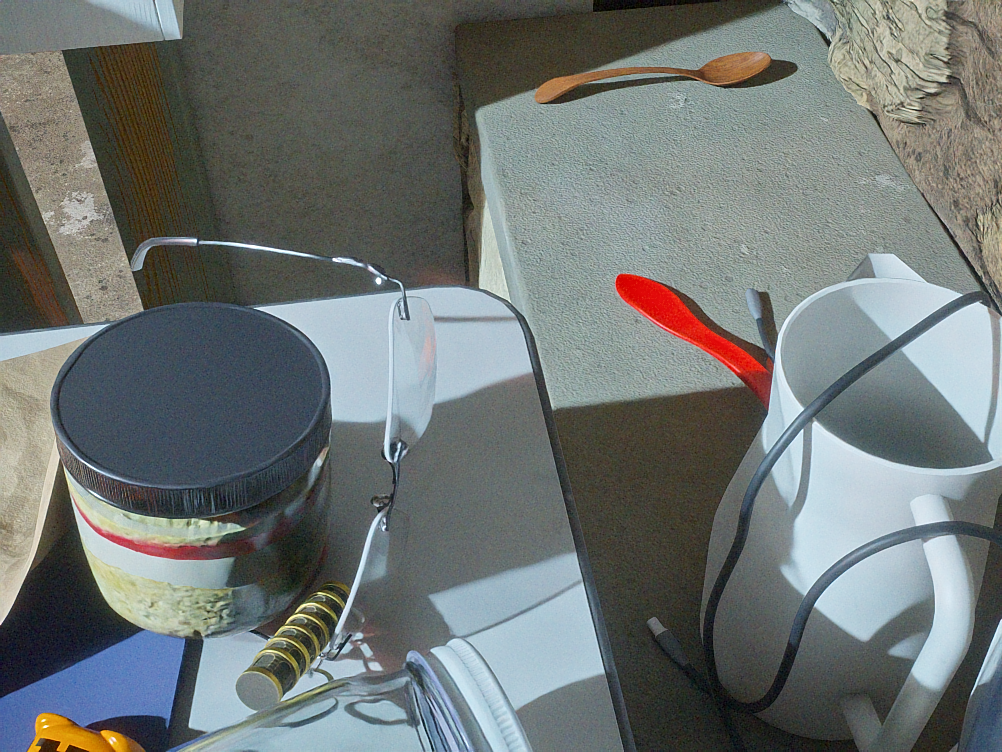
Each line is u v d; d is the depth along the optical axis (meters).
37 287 1.064
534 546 0.447
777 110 0.948
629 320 0.785
